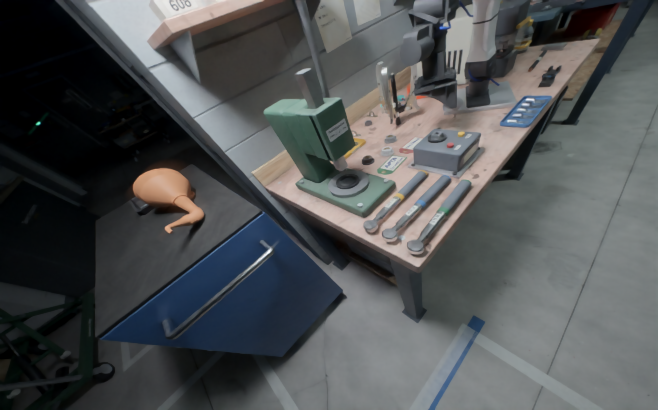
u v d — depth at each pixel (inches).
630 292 35.79
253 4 16.76
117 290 20.50
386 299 46.34
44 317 66.97
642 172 49.49
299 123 18.42
